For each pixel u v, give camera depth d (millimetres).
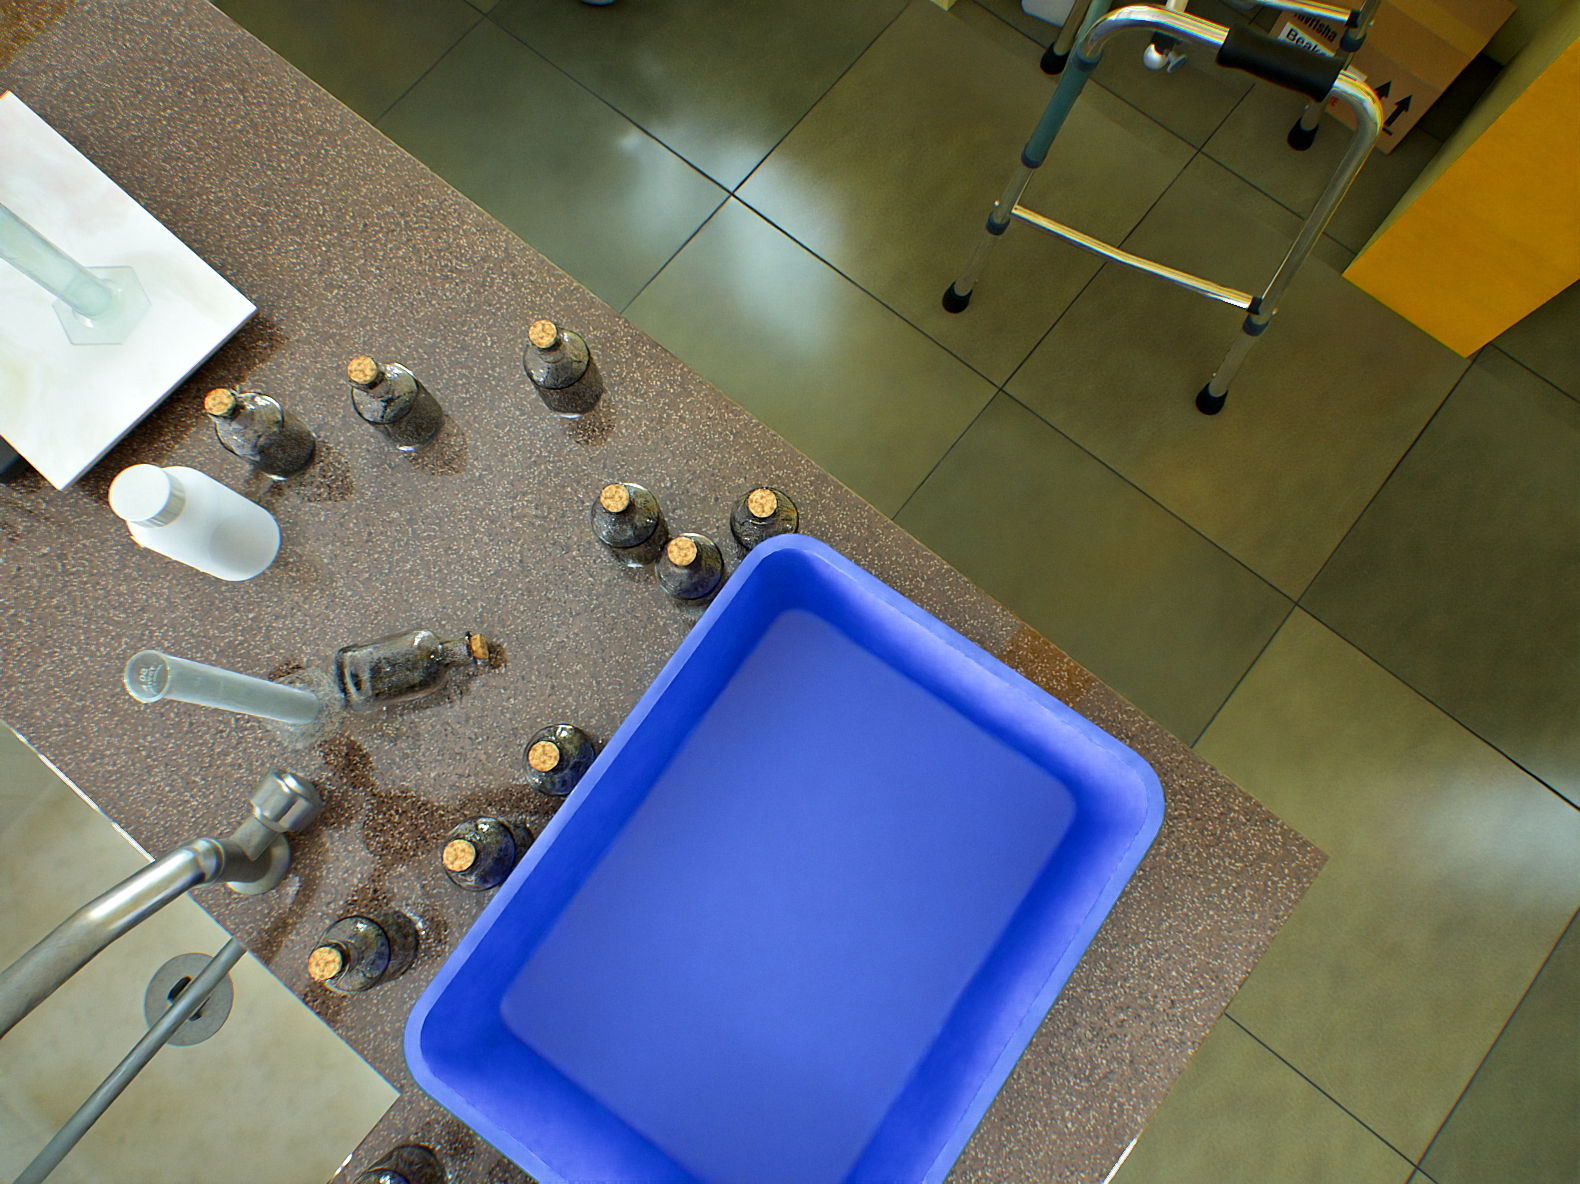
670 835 758
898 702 778
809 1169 709
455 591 801
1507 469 1763
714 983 736
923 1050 725
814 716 776
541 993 735
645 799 762
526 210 1876
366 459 824
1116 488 1758
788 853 755
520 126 1913
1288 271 1407
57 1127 915
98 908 624
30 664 790
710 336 1821
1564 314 1825
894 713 776
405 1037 628
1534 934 1601
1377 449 1772
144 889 642
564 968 738
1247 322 1540
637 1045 727
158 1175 910
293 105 894
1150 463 1768
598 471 821
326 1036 936
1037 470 1766
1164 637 1703
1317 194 1877
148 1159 913
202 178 879
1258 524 1744
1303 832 1635
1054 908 693
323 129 889
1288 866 754
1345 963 1593
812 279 1844
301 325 849
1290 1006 1580
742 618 729
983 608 796
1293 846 757
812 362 1810
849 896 748
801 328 1824
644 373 839
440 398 835
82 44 908
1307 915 1608
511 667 788
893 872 752
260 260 862
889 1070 723
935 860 753
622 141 1906
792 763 769
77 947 611
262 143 886
